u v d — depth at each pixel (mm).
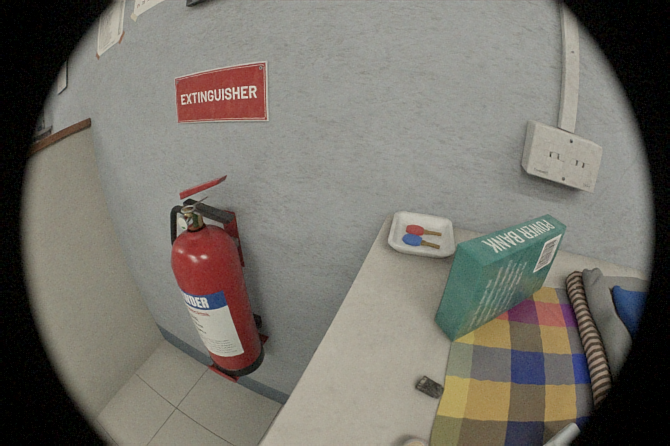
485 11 258
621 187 272
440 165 394
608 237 316
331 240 527
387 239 393
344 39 352
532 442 131
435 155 390
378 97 380
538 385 179
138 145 619
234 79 437
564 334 223
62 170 618
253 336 636
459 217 419
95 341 812
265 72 413
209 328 544
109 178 764
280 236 568
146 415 842
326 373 217
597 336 188
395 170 424
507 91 305
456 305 229
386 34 329
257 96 439
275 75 414
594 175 267
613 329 168
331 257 546
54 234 620
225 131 499
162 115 539
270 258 609
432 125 371
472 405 178
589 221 325
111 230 901
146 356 1119
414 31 313
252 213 568
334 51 366
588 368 174
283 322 707
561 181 297
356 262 530
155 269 882
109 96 587
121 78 537
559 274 313
